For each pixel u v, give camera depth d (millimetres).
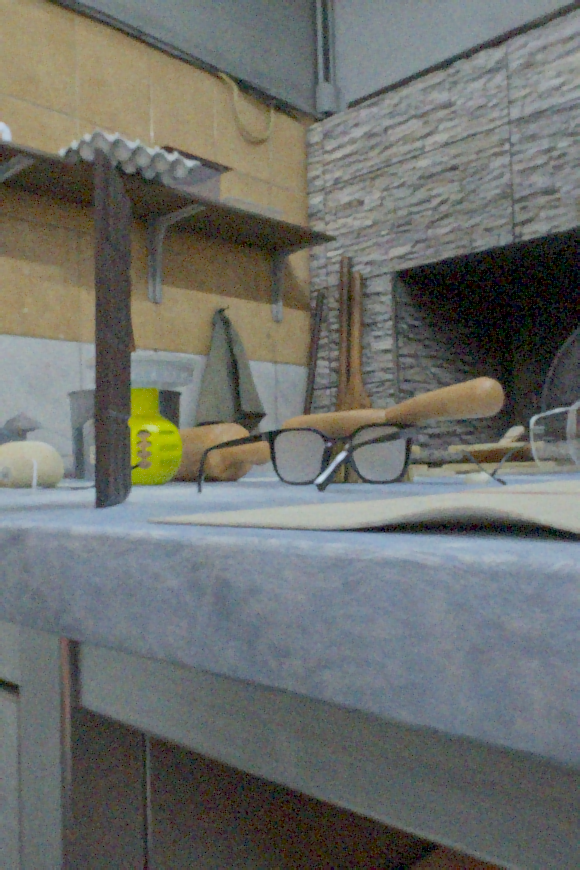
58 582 272
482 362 2402
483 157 1964
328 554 185
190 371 817
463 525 220
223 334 2116
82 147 1561
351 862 438
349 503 327
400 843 470
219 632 212
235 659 207
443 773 197
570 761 144
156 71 1995
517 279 2277
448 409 603
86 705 314
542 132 1854
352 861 438
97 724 328
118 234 397
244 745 249
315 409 2355
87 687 314
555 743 145
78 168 1591
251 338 2191
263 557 200
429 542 177
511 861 184
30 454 903
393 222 2158
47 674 326
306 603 190
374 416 663
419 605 167
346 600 181
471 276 2224
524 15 2010
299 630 191
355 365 2150
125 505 394
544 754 147
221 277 2121
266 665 199
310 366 2277
